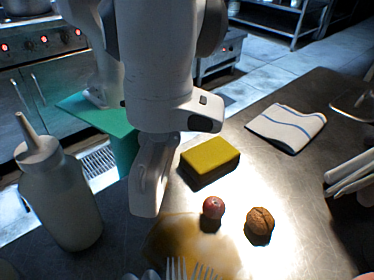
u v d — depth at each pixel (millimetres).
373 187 351
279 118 579
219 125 294
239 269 330
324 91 695
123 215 390
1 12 1258
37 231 366
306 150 510
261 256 344
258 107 628
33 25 1149
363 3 4423
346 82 737
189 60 266
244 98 2250
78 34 1335
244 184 440
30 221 1291
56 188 262
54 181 262
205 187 434
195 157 445
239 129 559
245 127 562
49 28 1199
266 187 436
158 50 240
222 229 373
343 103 647
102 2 299
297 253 348
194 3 240
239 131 553
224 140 481
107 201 409
